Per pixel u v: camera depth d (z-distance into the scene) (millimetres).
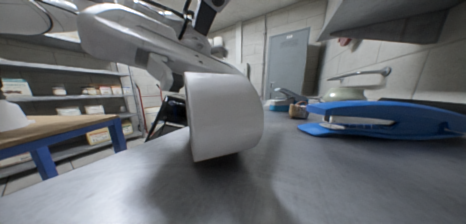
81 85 1360
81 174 85
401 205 60
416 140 133
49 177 477
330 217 54
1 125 266
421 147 117
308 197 65
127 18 103
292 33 1180
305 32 1126
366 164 92
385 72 441
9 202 64
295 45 1188
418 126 136
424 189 69
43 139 255
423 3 261
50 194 69
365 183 74
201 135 60
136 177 82
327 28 363
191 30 166
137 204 62
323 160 98
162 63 93
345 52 782
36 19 298
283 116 261
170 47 110
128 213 58
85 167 93
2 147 206
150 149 121
